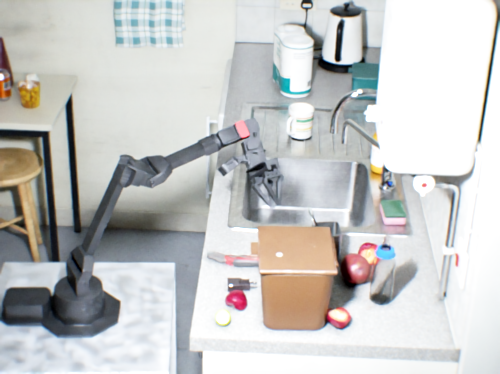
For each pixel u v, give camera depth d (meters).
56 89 3.874
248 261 2.464
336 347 2.210
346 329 2.254
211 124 4.104
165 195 4.276
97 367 2.302
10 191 4.299
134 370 2.296
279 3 3.833
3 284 2.594
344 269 2.397
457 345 2.206
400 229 2.653
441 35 1.937
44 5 3.887
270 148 3.085
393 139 2.055
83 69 4.010
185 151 2.419
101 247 4.213
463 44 1.944
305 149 3.079
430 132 2.038
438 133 2.038
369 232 2.632
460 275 2.149
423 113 2.018
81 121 4.122
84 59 3.989
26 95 3.669
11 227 4.341
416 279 2.444
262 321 2.273
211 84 4.017
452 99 2.001
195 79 4.010
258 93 3.463
